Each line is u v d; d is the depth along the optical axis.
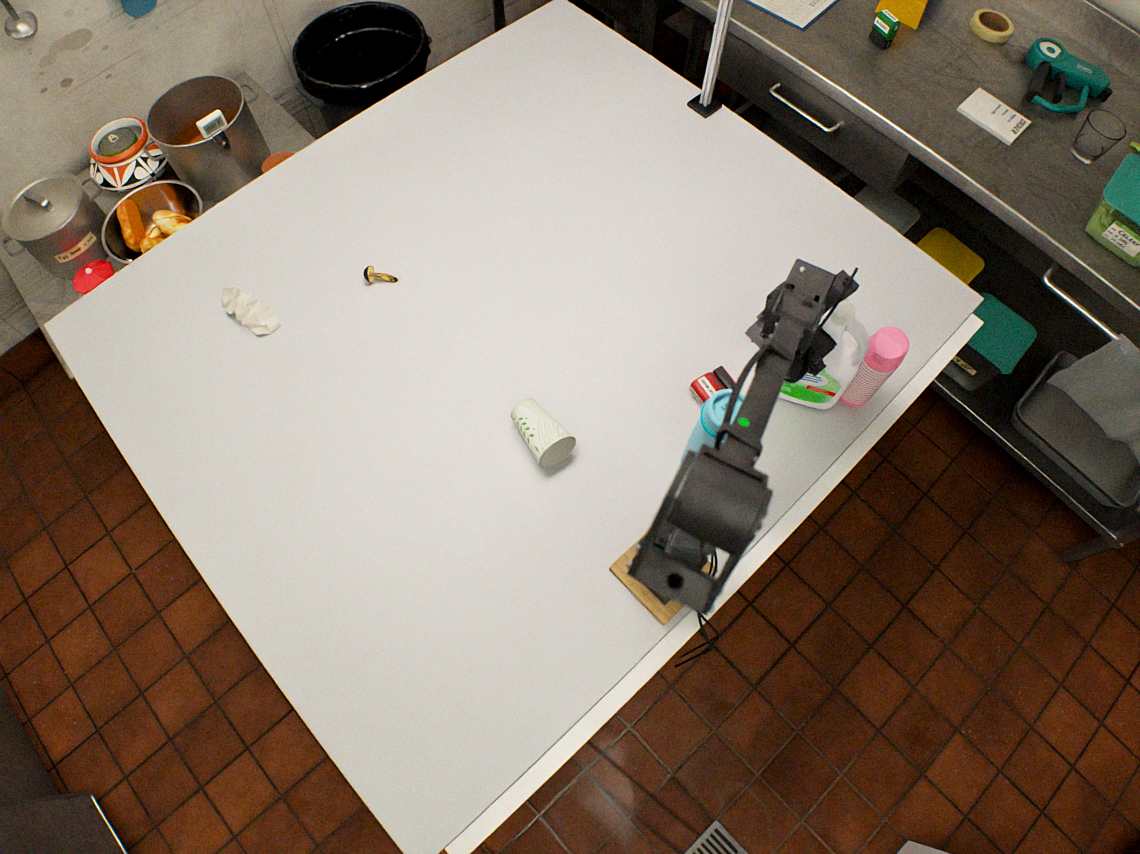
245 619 1.113
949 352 1.316
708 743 1.756
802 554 1.956
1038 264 2.086
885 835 1.657
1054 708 1.770
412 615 1.118
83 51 1.637
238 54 1.963
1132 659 1.816
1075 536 1.967
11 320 2.007
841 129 1.549
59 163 1.796
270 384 1.288
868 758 1.734
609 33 1.684
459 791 1.011
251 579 1.140
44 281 1.678
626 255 1.403
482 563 1.152
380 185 1.482
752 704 1.794
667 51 2.734
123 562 1.946
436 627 1.110
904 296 1.365
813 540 1.973
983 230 2.170
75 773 1.708
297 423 1.256
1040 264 2.080
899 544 1.965
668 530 0.960
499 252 1.407
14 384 2.159
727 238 1.421
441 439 1.242
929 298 1.363
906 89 1.466
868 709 1.784
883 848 1.644
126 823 1.662
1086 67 1.458
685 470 0.597
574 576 1.143
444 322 1.340
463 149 1.523
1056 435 1.801
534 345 1.319
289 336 1.330
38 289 1.668
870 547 1.963
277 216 1.451
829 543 1.969
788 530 1.176
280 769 1.728
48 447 2.093
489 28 2.593
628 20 1.918
